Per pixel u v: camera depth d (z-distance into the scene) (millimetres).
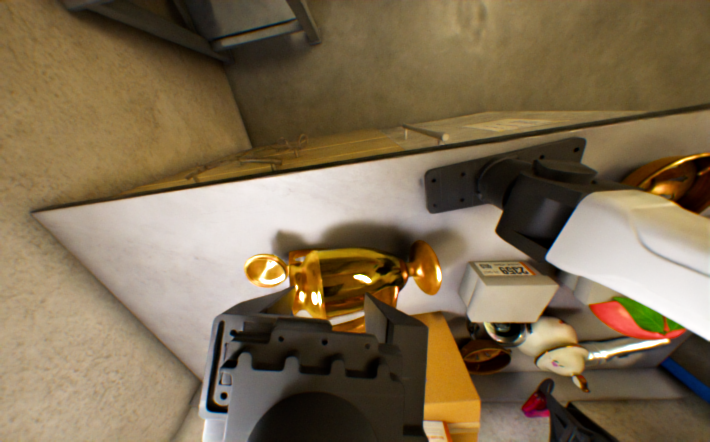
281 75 983
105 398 433
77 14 463
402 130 867
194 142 751
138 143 559
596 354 442
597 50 892
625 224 130
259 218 348
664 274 117
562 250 163
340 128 1088
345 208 332
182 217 353
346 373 89
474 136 508
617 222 133
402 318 123
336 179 308
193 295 453
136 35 589
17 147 360
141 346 509
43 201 382
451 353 368
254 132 1115
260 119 1082
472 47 904
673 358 539
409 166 294
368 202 325
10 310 334
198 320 497
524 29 868
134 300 470
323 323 107
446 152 283
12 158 354
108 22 523
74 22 457
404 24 876
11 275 339
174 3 698
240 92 1025
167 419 548
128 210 351
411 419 109
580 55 902
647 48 882
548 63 920
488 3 835
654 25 846
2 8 362
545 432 462
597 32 864
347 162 302
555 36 875
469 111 1025
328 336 94
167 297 460
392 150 415
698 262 107
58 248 393
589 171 170
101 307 444
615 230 134
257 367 88
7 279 335
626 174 288
